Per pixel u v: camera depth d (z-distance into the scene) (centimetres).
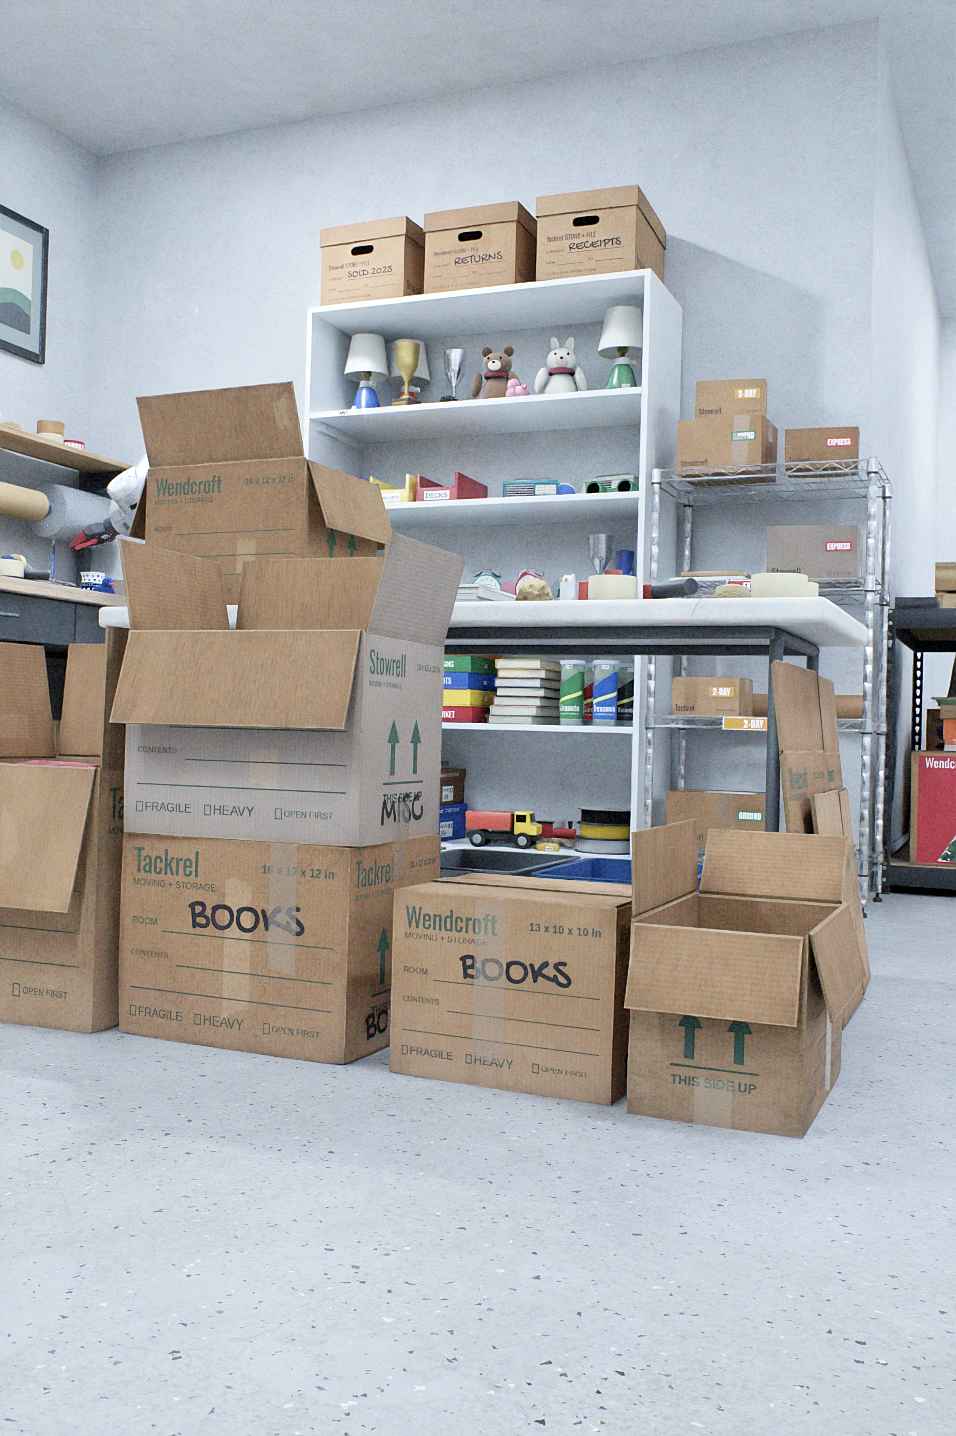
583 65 453.7
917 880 426.4
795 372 426.1
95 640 431.0
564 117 458.9
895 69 450.6
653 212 424.5
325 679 193.8
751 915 203.5
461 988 186.2
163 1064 191.9
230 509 284.4
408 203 481.9
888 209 456.7
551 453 455.8
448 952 187.1
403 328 463.9
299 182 500.1
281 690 195.8
